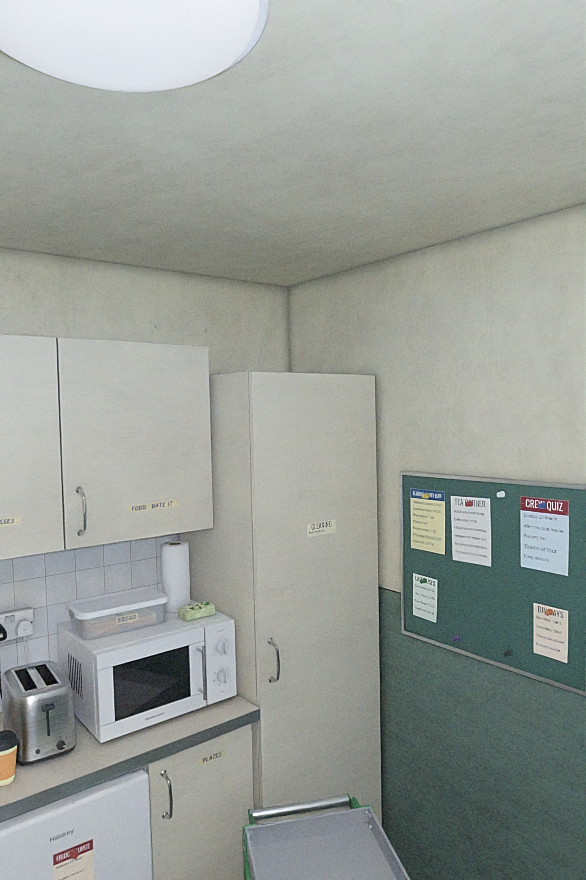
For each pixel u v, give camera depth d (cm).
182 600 207.9
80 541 180.3
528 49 92.0
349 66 96.0
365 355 229.7
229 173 138.1
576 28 86.9
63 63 76.5
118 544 218.2
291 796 203.7
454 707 204.1
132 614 189.8
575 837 172.2
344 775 218.8
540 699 179.3
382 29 86.7
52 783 155.2
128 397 188.9
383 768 231.4
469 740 199.8
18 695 163.9
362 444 221.3
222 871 189.0
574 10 82.9
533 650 179.2
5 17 67.6
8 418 167.3
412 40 89.4
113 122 112.5
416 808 219.1
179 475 200.3
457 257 195.6
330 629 213.3
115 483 186.8
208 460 207.0
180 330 233.0
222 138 120.4
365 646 224.2
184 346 200.6
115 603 191.7
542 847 180.4
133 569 221.9
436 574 206.3
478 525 192.4
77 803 157.6
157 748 171.8
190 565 226.8
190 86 100.8
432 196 155.8
